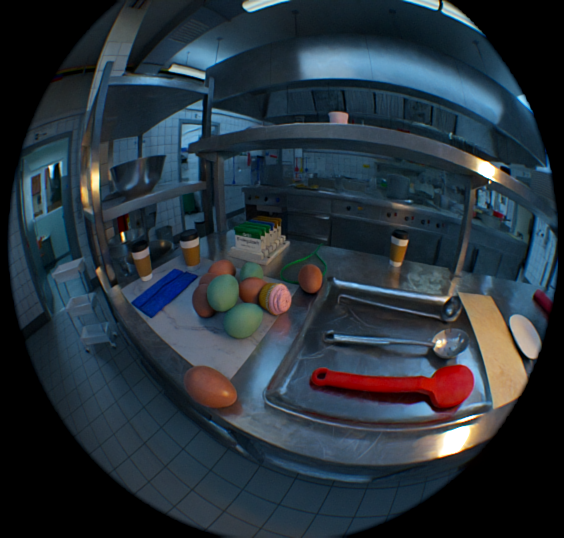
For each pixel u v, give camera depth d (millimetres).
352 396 214
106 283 737
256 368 277
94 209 349
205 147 607
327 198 1778
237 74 1604
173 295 425
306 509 225
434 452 67
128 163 523
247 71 1551
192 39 1136
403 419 148
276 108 2945
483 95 526
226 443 425
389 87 1792
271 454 389
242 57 1501
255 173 5318
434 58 698
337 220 1849
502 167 283
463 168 318
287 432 171
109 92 284
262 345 325
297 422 186
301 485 386
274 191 1984
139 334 293
